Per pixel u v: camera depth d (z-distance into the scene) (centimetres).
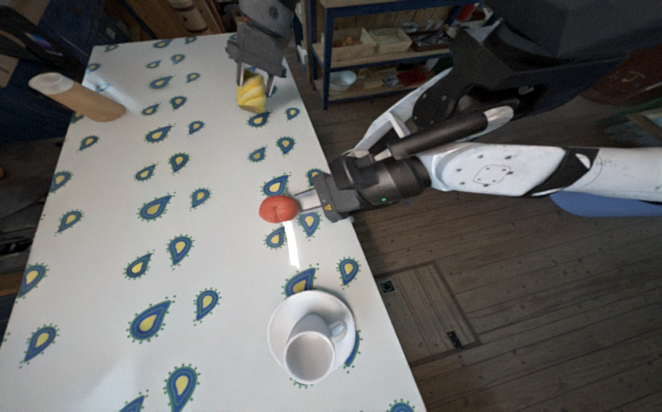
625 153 14.3
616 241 108.1
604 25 12.7
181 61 55.4
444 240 107.1
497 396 79.7
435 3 85.8
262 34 27.3
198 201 36.9
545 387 81.1
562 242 107.5
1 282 67.1
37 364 26.3
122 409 24.5
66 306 29.3
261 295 30.2
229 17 162.6
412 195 19.9
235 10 163.9
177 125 45.0
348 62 108.4
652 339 88.7
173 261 32.2
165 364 26.5
